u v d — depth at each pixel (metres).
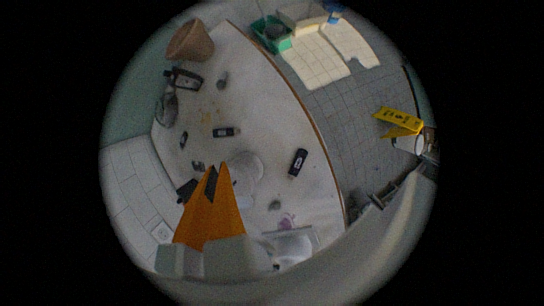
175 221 0.283
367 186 1.036
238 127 0.204
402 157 0.732
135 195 0.163
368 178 0.999
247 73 0.160
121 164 0.129
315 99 0.870
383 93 0.589
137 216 0.137
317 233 0.275
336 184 0.204
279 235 0.292
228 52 0.144
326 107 0.871
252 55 0.143
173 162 0.299
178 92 0.197
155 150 0.314
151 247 0.122
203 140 0.233
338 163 1.038
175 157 0.286
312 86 0.826
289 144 0.196
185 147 0.256
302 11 0.325
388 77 0.459
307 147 0.191
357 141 0.901
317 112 0.911
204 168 0.262
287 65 0.788
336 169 1.067
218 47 0.139
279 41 0.549
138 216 0.141
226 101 0.188
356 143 0.912
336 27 0.399
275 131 0.193
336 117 0.881
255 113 0.188
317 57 0.680
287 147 0.199
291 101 0.168
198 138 0.234
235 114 0.195
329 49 0.597
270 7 0.279
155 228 0.182
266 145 0.206
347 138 0.923
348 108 0.812
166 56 0.073
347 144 0.944
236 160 0.178
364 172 0.990
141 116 0.183
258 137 0.203
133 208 0.134
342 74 0.688
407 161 0.705
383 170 0.901
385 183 0.942
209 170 0.065
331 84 0.768
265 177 0.232
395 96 0.518
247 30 0.546
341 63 0.635
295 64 0.767
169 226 0.245
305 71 0.778
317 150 0.189
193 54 0.107
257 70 0.155
